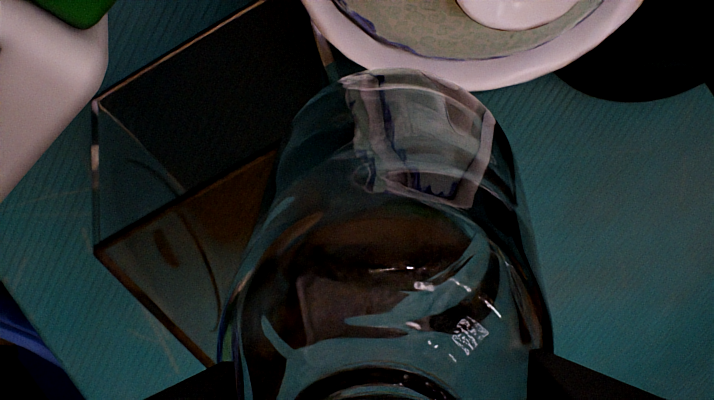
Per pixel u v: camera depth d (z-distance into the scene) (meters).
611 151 0.425
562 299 0.468
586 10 0.295
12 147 0.112
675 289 0.478
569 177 0.429
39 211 0.393
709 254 0.469
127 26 0.357
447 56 0.299
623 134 0.421
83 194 0.392
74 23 0.108
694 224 0.457
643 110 0.416
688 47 0.343
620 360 0.499
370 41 0.300
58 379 0.732
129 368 0.446
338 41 0.294
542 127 0.412
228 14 0.361
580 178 0.430
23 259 0.404
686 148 0.431
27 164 0.115
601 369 0.500
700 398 0.528
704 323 0.495
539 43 0.301
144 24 0.357
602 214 0.443
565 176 0.428
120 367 0.445
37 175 0.384
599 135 0.419
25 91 0.108
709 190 0.447
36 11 0.107
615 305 0.476
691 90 0.414
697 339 0.501
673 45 0.351
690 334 0.498
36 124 0.111
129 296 0.424
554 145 0.418
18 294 0.413
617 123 0.417
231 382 0.129
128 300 0.425
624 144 0.424
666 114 0.419
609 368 0.500
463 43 0.292
